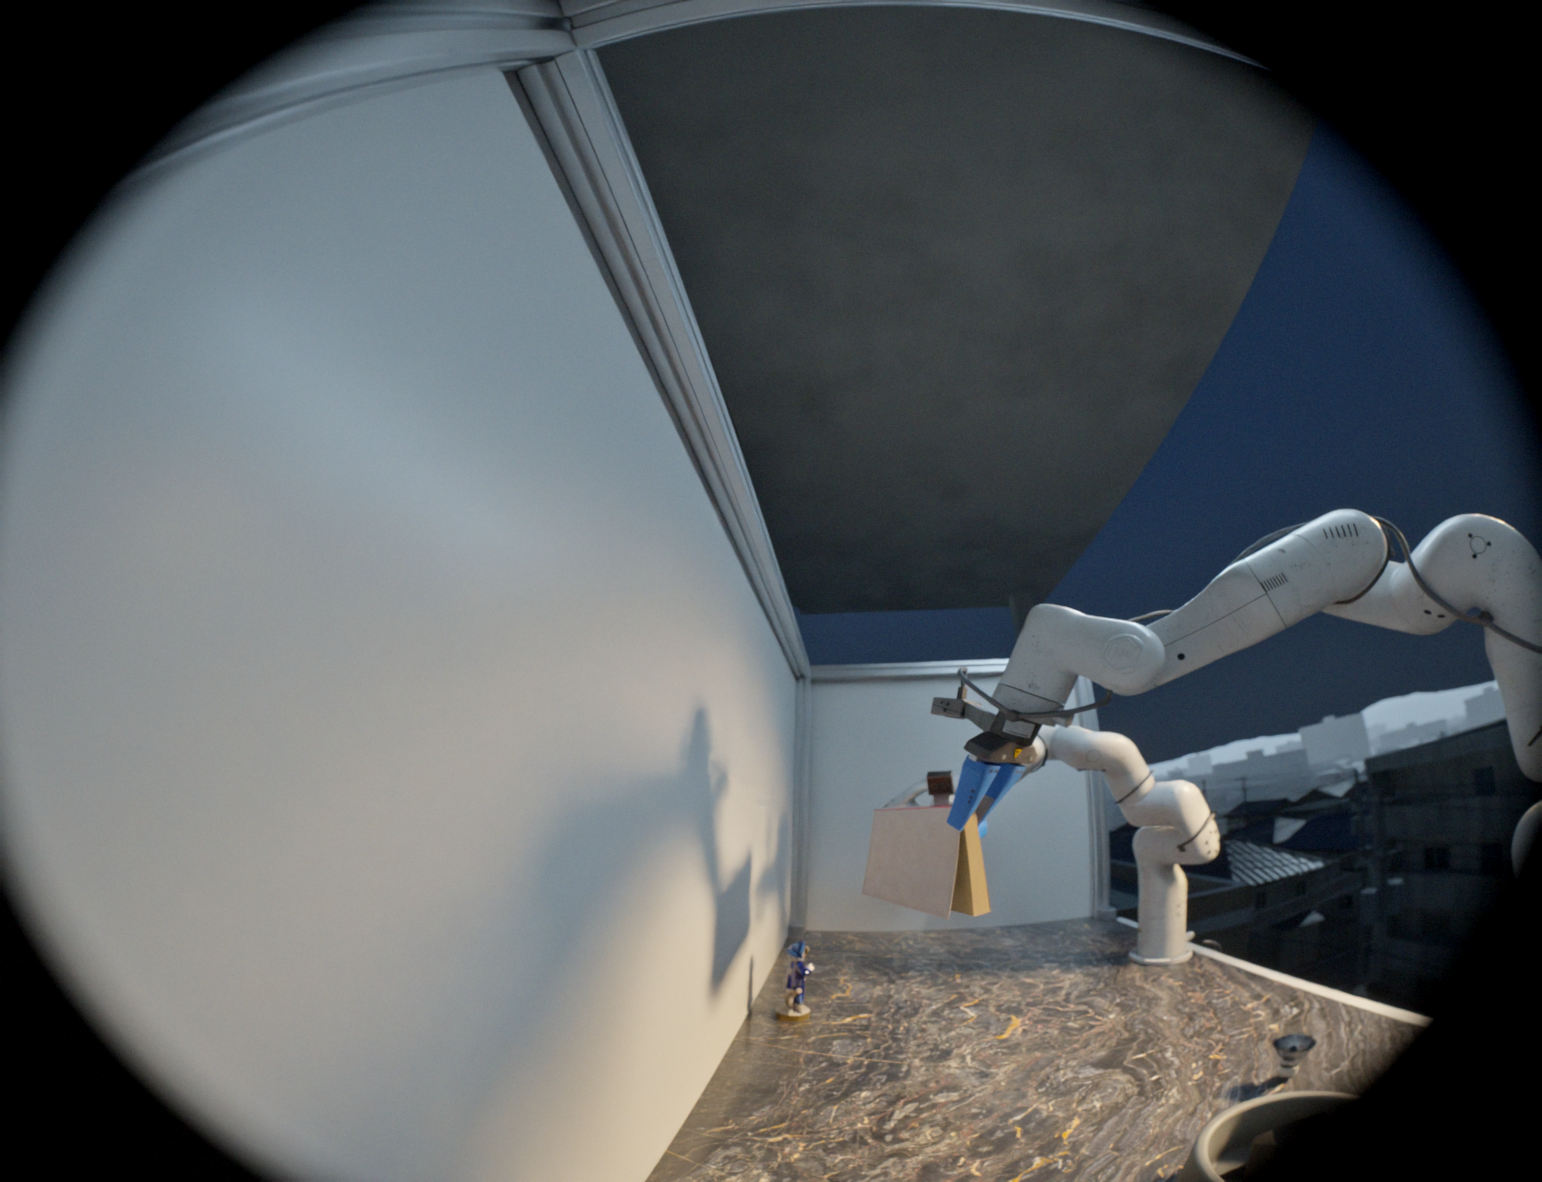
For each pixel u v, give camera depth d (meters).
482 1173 0.098
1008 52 0.382
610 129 0.187
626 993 0.273
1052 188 0.661
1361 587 0.270
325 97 0.054
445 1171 0.084
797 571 2.525
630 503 0.353
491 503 0.202
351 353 0.119
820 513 2.007
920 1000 0.641
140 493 0.063
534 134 0.175
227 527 0.088
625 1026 0.260
